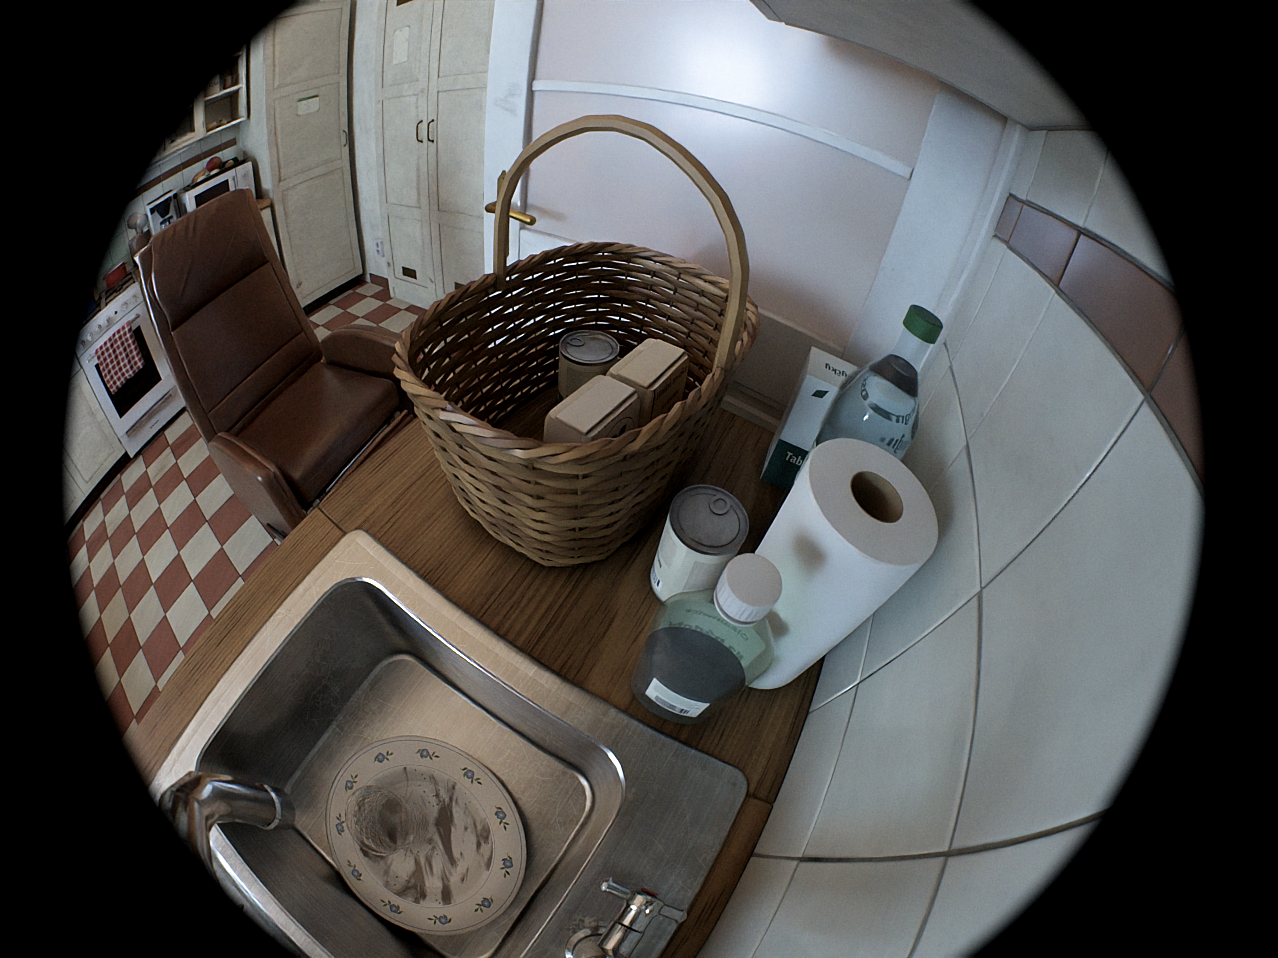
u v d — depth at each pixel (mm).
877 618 352
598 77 532
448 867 354
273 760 339
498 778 449
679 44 446
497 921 323
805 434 518
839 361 501
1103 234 128
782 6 235
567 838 412
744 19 379
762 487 583
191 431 1542
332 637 416
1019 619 157
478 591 435
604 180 659
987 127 305
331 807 350
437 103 1440
